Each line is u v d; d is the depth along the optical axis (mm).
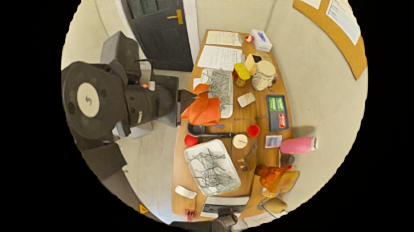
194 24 873
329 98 170
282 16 507
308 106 296
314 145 123
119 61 72
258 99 453
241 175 242
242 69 458
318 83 249
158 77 172
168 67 1555
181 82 1503
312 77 292
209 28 924
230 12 751
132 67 95
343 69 97
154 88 129
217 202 141
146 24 855
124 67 82
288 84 496
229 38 753
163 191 464
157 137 981
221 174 198
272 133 347
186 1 661
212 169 212
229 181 187
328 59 183
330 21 112
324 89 207
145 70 1639
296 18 359
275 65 600
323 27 169
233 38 756
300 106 356
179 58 1357
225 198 157
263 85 431
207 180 191
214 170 215
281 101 436
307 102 309
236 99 454
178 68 1554
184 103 200
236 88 489
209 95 389
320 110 210
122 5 536
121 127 62
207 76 418
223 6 708
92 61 595
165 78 167
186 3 679
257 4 631
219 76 412
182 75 1583
